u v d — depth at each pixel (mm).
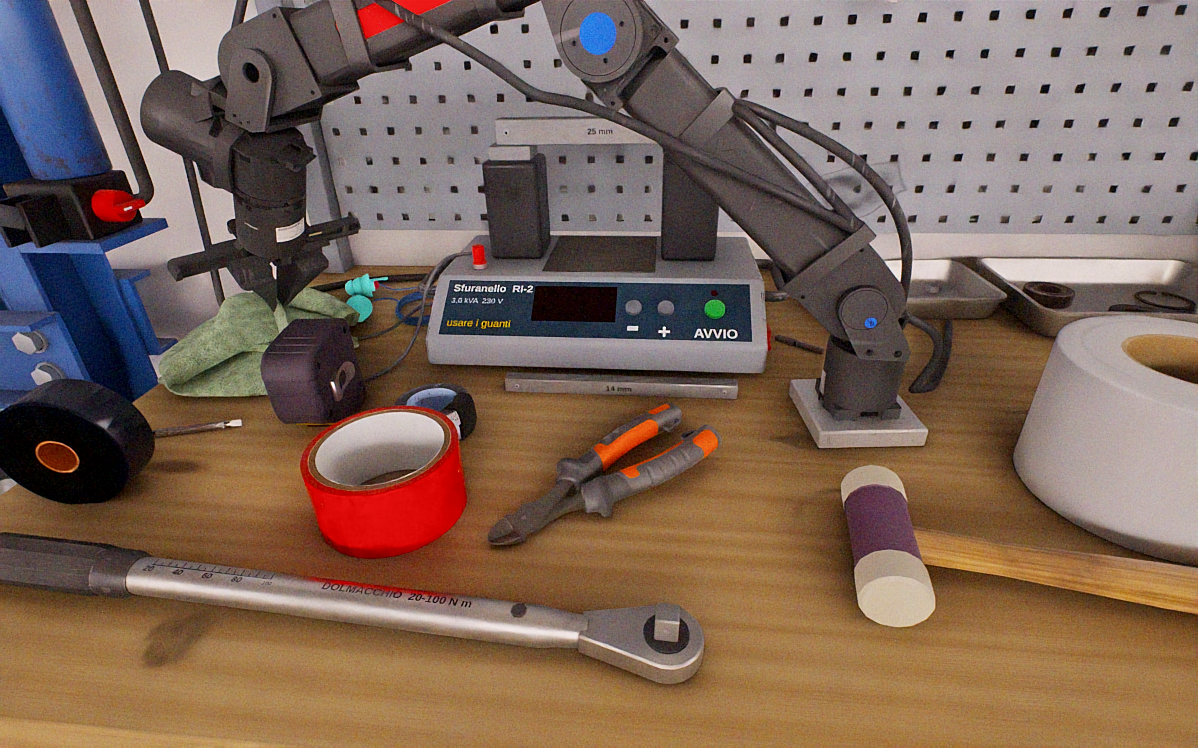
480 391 597
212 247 551
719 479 473
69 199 635
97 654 351
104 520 449
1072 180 758
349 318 715
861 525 383
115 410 449
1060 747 293
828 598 372
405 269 913
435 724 310
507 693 324
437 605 347
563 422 547
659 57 426
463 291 642
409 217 871
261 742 305
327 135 827
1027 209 780
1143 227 776
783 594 376
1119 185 756
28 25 590
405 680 332
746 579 387
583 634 333
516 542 415
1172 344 434
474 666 338
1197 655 333
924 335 680
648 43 398
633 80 435
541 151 808
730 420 543
